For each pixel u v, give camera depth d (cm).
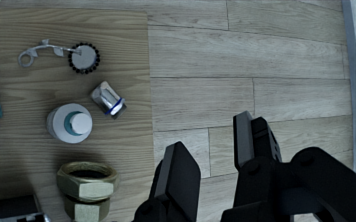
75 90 45.1
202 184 140.3
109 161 47.0
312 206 10.7
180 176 15.1
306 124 168.4
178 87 136.2
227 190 145.8
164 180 14.3
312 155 10.2
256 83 153.8
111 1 124.3
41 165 42.8
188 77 138.4
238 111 148.9
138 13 49.2
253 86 153.1
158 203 13.0
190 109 138.4
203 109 141.1
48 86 43.4
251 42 153.2
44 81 43.2
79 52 43.7
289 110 162.9
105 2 123.2
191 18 139.5
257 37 154.9
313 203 10.6
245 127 14.1
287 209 11.3
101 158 46.5
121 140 47.9
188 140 137.7
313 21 173.4
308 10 172.0
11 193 40.8
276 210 11.5
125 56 48.3
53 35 43.7
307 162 10.1
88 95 45.9
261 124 14.3
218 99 144.4
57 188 43.6
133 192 48.5
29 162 42.1
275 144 14.0
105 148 46.8
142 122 49.3
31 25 42.3
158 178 15.5
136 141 48.8
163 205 13.2
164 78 133.5
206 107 141.7
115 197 47.2
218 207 143.7
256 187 10.7
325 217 10.5
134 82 48.9
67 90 44.6
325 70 176.4
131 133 48.5
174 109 135.2
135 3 128.6
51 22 43.6
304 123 167.7
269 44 158.1
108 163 46.9
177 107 135.8
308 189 9.7
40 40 42.9
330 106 177.6
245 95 150.8
